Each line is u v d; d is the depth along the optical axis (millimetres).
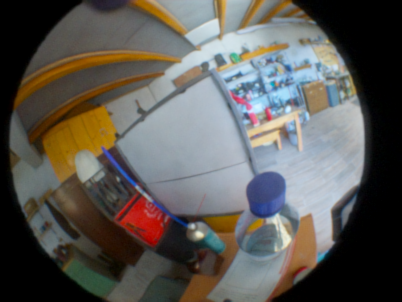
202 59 2608
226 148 460
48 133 611
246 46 1972
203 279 178
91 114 1266
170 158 593
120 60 925
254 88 2252
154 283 278
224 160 487
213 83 366
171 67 3001
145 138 597
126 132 608
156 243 666
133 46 947
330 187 438
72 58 353
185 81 2717
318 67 954
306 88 1457
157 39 1104
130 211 647
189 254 169
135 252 1017
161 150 591
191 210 763
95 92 1188
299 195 808
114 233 973
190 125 473
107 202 542
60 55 211
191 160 550
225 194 574
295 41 1061
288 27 855
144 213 729
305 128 1610
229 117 402
